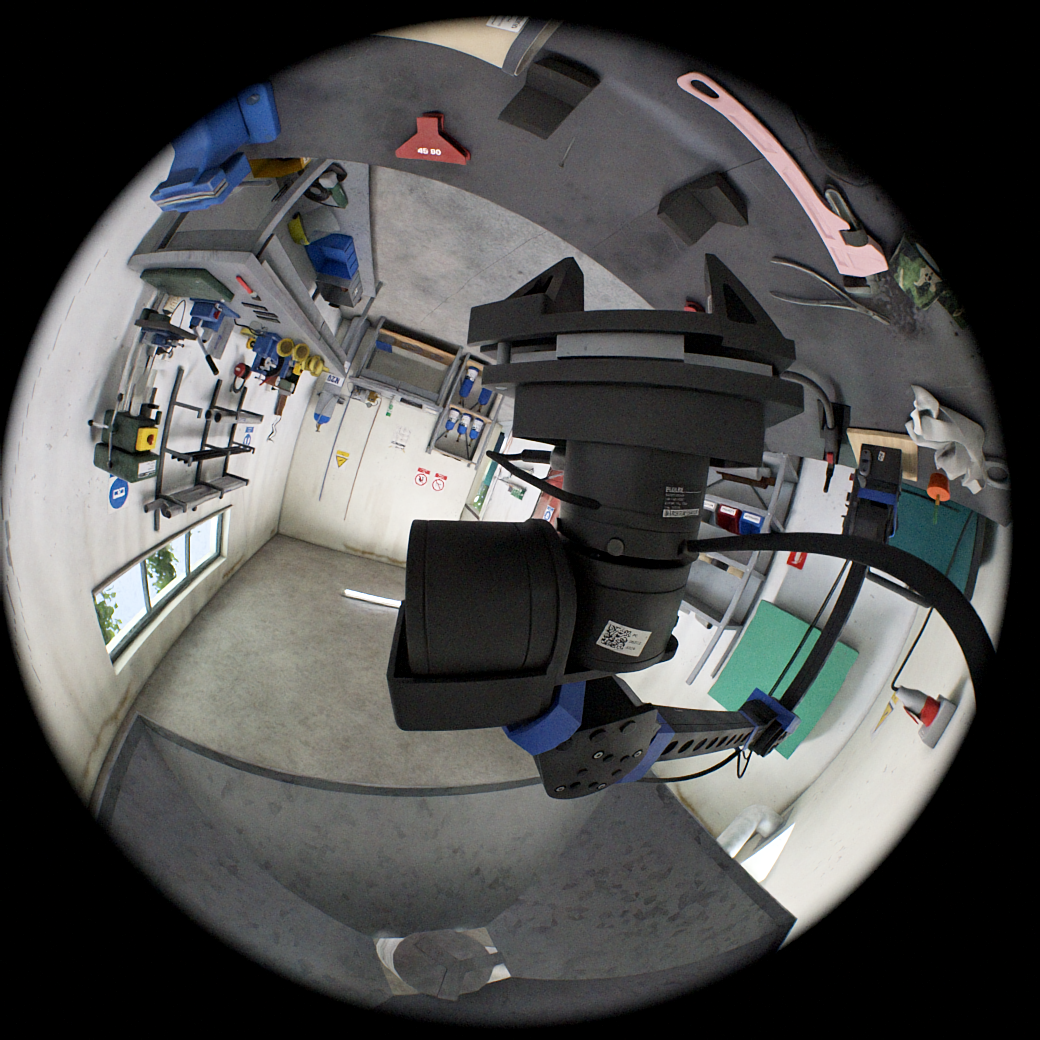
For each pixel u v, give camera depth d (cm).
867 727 42.1
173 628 105.4
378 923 11.6
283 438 259.2
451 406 329.2
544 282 9.7
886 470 21.6
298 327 90.0
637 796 36.4
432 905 17.1
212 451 116.4
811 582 116.2
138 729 10.1
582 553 10.0
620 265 29.8
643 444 7.9
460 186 21.6
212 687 101.9
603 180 16.1
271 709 117.4
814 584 114.0
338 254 122.8
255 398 167.7
